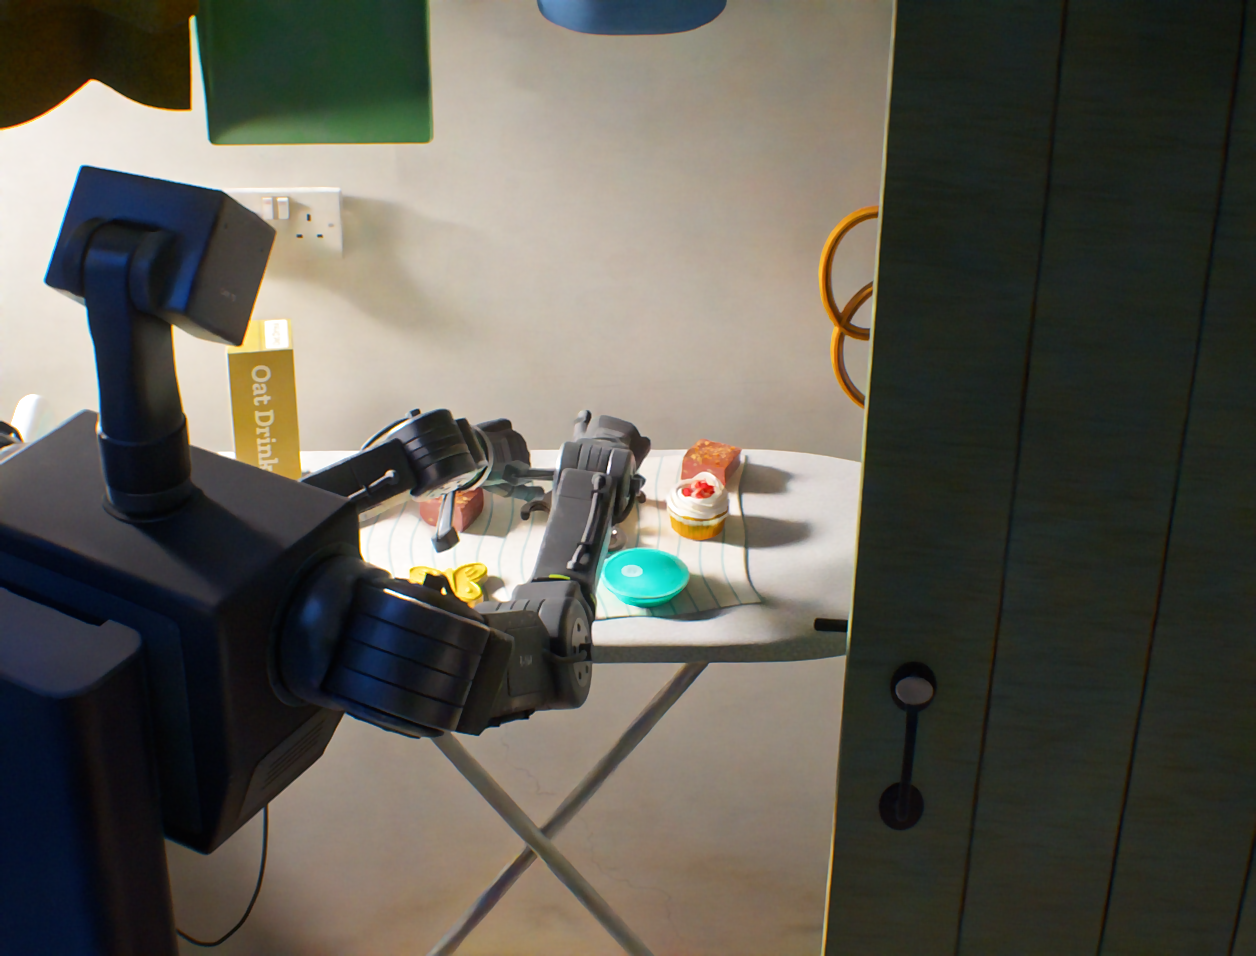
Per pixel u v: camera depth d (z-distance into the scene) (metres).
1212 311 1.862
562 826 2.709
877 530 2.004
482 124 2.519
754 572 2.427
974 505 1.981
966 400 1.929
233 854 3.042
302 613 1.631
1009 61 1.772
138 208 1.592
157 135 2.513
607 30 2.350
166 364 1.634
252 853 3.042
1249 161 1.792
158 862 1.651
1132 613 2.020
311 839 3.032
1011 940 2.229
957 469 1.964
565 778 2.990
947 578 2.022
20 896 1.652
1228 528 1.965
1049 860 2.173
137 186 1.596
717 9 2.358
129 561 1.617
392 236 2.586
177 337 2.643
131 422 1.622
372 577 1.652
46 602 1.621
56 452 1.741
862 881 2.210
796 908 3.121
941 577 2.022
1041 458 1.950
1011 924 2.218
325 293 2.620
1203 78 1.760
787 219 2.589
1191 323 1.869
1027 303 1.877
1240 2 1.725
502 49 2.474
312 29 2.400
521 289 2.625
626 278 2.622
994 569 2.012
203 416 2.698
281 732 1.685
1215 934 2.200
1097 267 1.853
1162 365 1.892
